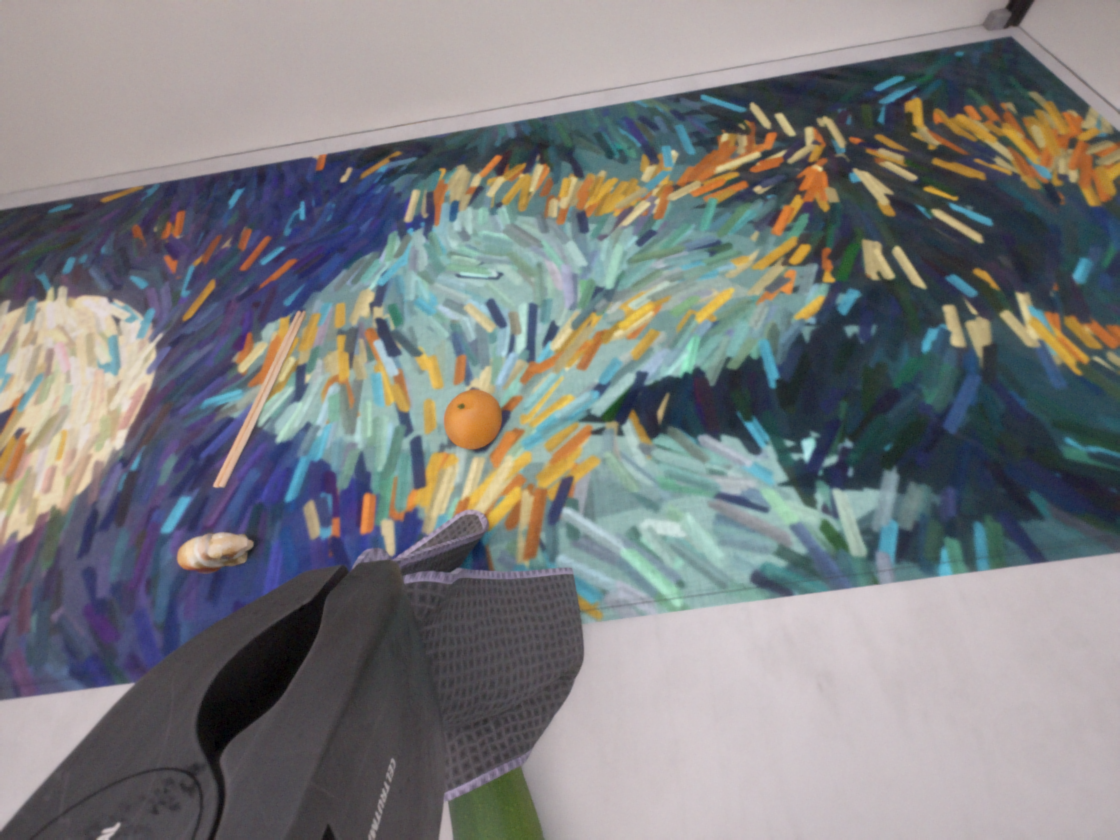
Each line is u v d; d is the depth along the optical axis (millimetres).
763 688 320
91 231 638
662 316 474
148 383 502
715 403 423
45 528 433
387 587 156
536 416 435
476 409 389
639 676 331
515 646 284
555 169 599
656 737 314
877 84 614
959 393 404
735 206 536
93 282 588
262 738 105
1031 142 536
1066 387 396
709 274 493
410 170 629
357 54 602
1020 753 291
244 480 435
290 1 549
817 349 438
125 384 504
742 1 599
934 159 539
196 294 559
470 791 274
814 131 583
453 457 424
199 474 443
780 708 314
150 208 649
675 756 308
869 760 297
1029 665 311
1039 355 412
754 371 434
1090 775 283
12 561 420
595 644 343
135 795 97
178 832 89
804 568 352
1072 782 283
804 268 484
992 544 346
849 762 297
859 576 345
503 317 494
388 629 137
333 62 607
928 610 332
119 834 90
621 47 629
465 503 403
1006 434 383
